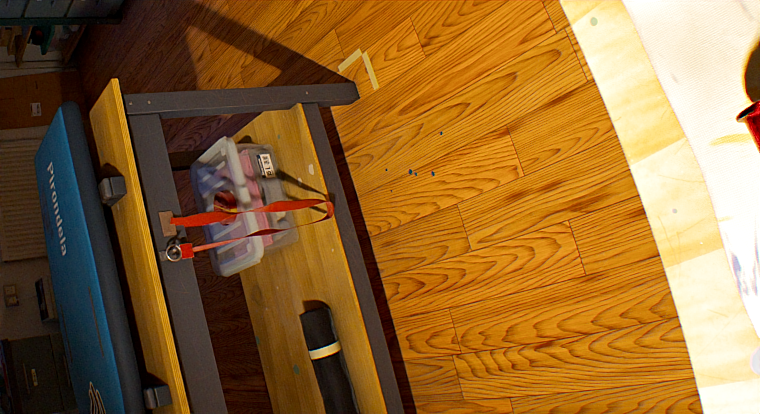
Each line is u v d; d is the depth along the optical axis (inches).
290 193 71.78
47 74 175.47
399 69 67.35
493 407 55.69
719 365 12.23
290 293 72.55
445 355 61.93
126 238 58.90
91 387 59.21
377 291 71.93
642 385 41.39
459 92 59.77
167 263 56.24
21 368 120.75
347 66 75.34
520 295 53.35
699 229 13.02
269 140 75.26
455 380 60.51
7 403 124.56
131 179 56.67
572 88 48.07
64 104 62.44
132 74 141.02
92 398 59.26
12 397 116.72
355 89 73.80
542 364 50.72
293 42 85.30
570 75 48.18
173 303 54.86
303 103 70.26
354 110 74.67
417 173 65.60
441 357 62.45
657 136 14.13
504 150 55.02
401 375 68.09
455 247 60.85
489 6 55.63
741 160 11.97
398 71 67.52
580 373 46.95
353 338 62.16
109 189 57.48
